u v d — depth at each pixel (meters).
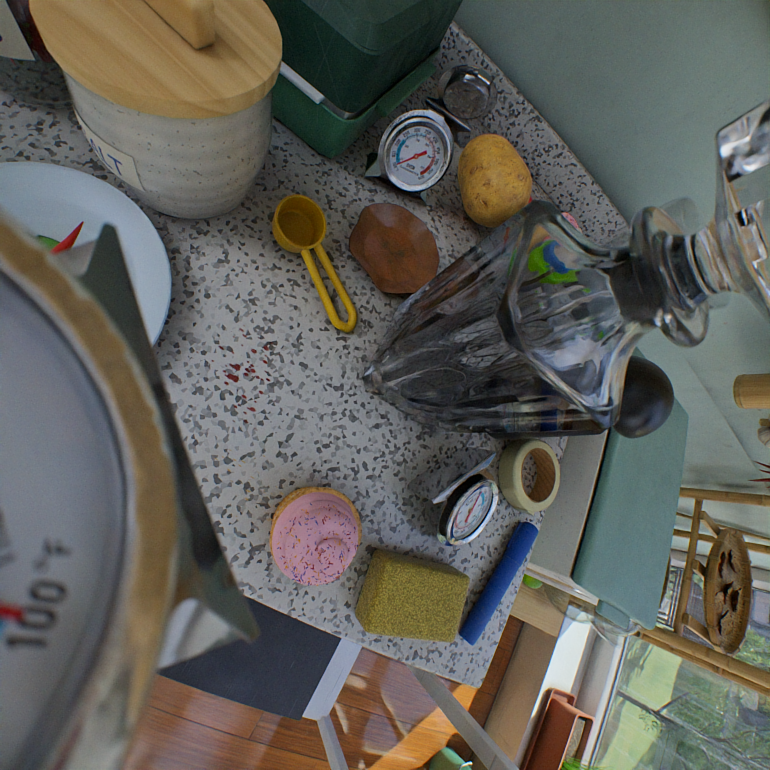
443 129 0.249
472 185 0.290
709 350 0.467
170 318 0.206
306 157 0.266
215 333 0.216
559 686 1.145
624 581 0.312
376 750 0.996
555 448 0.335
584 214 0.402
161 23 0.127
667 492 0.373
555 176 0.383
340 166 0.279
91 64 0.112
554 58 0.296
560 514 0.347
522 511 0.290
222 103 0.136
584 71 0.292
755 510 0.719
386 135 0.253
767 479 0.515
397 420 0.262
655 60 0.256
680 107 0.273
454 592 0.228
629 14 0.240
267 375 0.226
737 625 0.724
